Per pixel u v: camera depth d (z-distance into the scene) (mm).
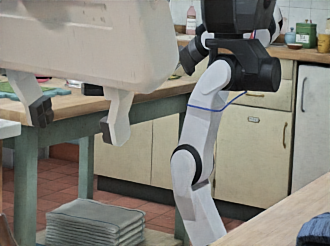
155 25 529
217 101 3131
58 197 5160
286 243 1138
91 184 3911
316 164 4552
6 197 5091
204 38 3381
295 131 4597
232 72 3000
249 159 4750
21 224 2591
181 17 5563
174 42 547
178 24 5580
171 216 4888
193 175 3097
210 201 3199
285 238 1160
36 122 637
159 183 5076
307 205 1344
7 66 617
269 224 1224
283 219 1254
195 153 3108
